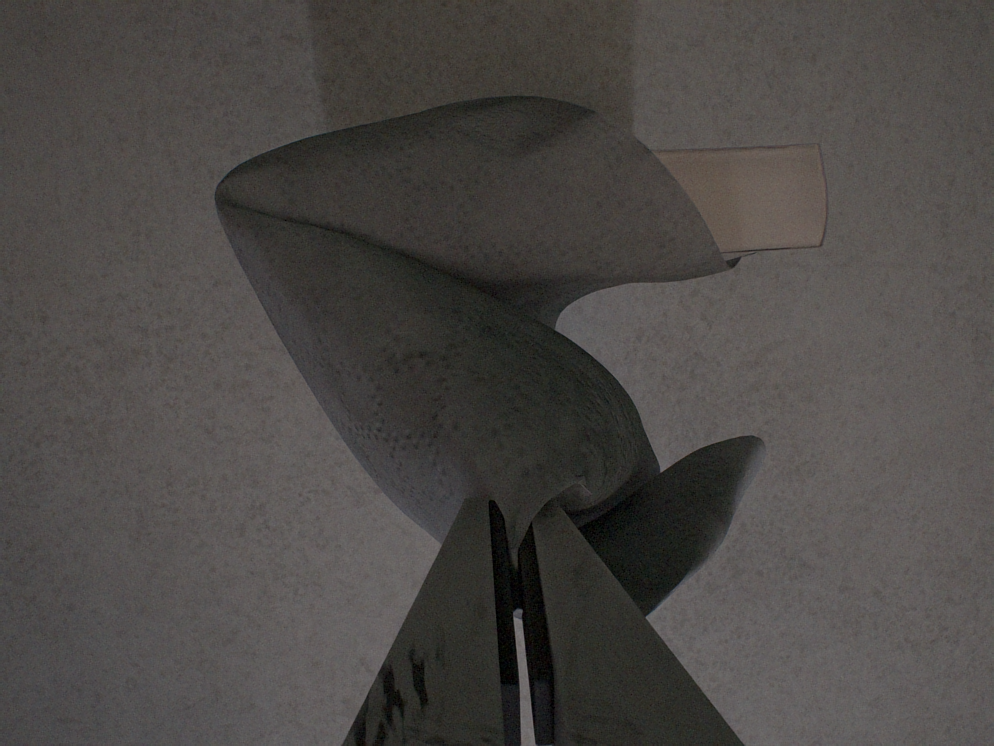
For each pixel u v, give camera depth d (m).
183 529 0.362
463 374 0.117
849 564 0.396
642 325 0.368
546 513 0.100
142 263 0.343
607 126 0.172
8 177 0.333
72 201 0.337
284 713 0.380
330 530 0.369
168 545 0.363
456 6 0.339
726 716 0.403
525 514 0.098
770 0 0.351
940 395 0.387
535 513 0.099
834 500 0.390
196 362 0.352
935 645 0.408
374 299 0.133
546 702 0.078
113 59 0.329
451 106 0.198
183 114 0.335
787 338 0.375
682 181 0.172
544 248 0.167
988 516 0.399
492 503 0.104
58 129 0.332
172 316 0.348
